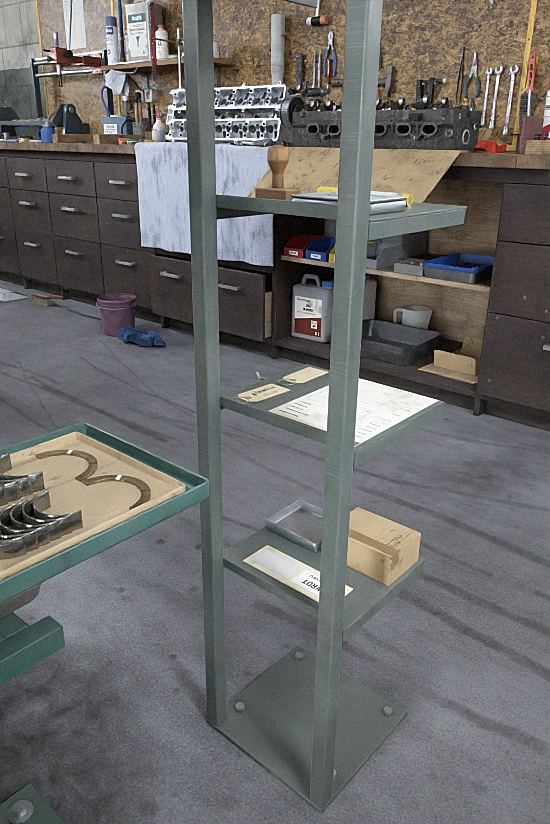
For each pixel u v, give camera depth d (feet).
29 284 13.995
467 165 6.895
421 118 7.006
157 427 7.410
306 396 3.052
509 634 4.363
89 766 3.413
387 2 9.050
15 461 2.352
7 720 3.675
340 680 3.940
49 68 14.372
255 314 9.436
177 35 10.600
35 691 3.869
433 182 6.709
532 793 3.300
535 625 4.447
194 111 2.470
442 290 9.616
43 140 12.237
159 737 3.583
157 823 3.134
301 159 8.018
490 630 4.397
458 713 3.756
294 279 9.607
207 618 3.371
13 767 3.402
